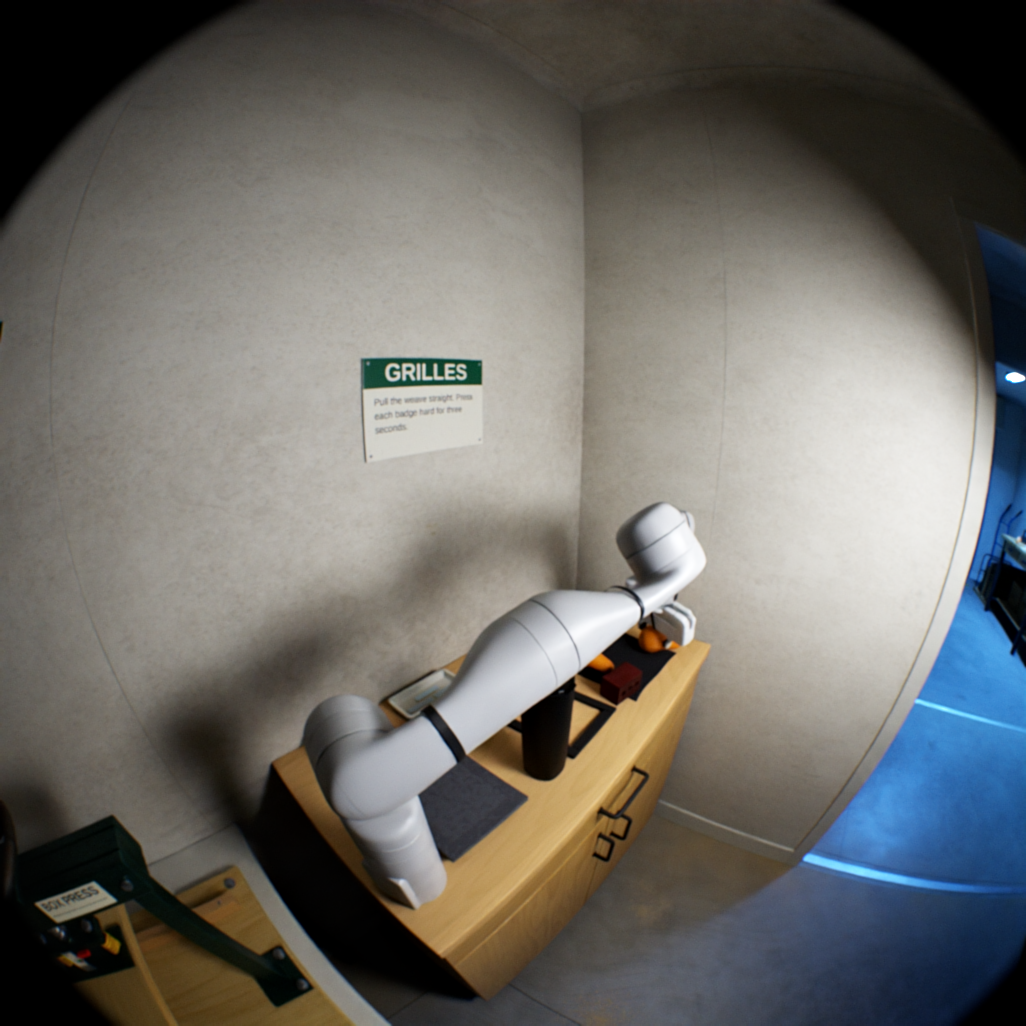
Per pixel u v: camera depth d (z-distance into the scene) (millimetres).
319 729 307
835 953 601
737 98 466
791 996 512
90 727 302
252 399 468
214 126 190
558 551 1202
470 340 759
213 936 189
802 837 999
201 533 454
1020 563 1860
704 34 269
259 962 233
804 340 706
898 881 750
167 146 152
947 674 1841
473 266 699
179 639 443
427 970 760
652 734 743
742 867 1084
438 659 913
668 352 926
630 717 774
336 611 677
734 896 974
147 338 303
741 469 908
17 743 162
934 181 266
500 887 437
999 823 654
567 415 1079
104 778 309
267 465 518
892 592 724
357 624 719
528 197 735
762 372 798
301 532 592
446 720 323
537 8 258
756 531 927
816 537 830
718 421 908
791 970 613
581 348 1055
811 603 875
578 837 619
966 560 562
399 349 642
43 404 194
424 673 887
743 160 578
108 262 196
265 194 337
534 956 773
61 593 269
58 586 264
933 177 260
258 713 571
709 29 242
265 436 503
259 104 216
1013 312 680
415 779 308
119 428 311
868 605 773
